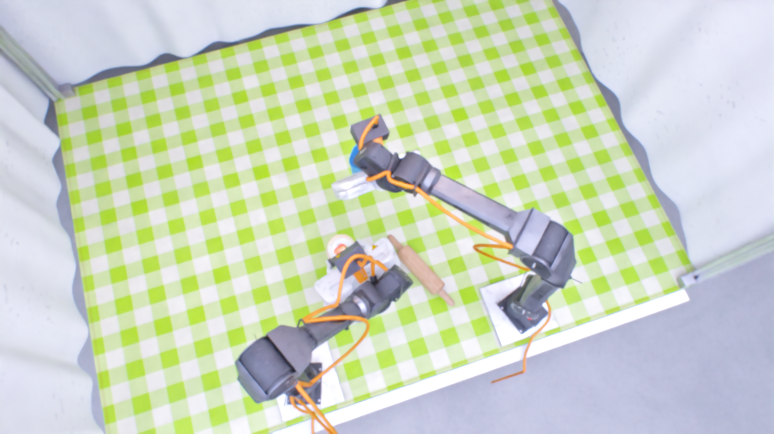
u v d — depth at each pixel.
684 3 1.200
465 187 0.968
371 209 1.427
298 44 1.595
